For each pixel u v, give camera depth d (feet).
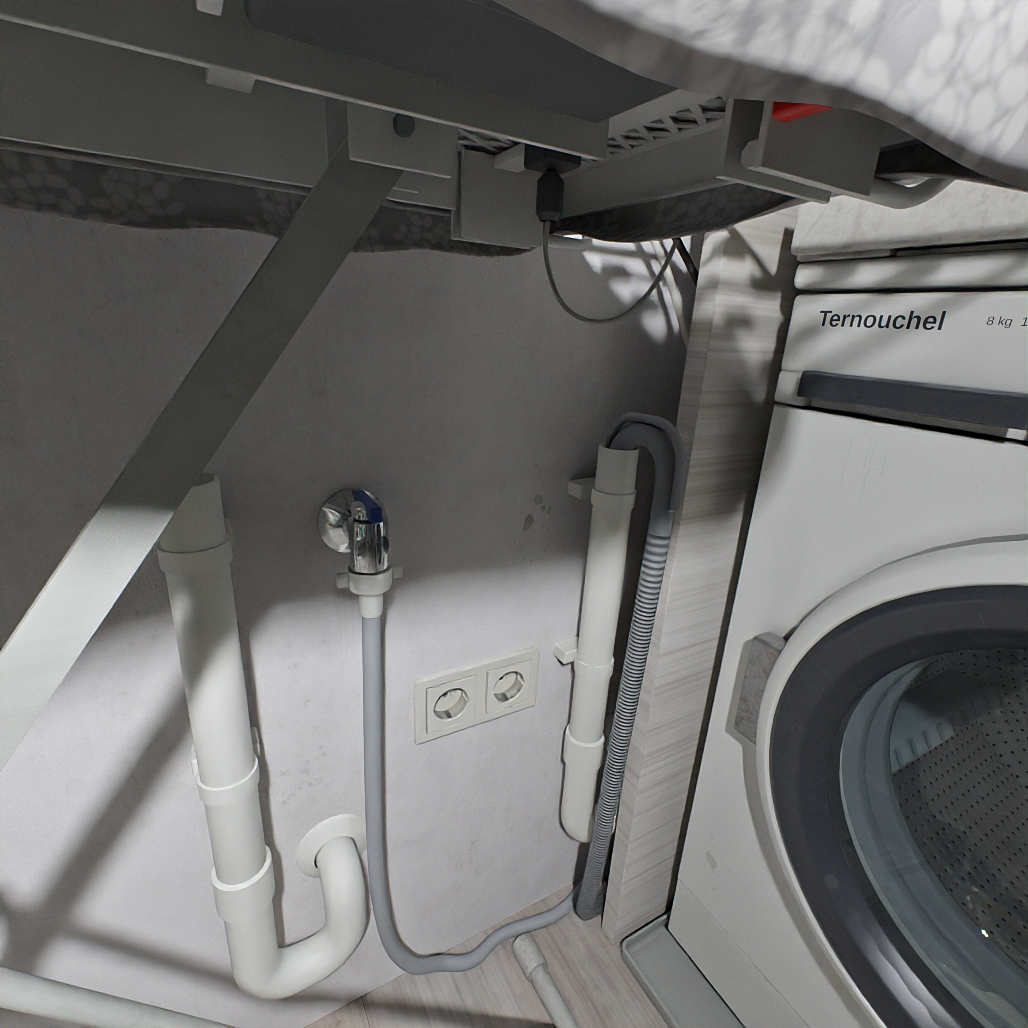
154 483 0.707
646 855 2.367
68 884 1.518
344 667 1.734
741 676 1.914
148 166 1.052
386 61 0.420
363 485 1.581
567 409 1.849
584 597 1.980
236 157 0.829
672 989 2.311
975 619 1.187
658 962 2.407
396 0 0.338
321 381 1.439
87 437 1.233
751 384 1.773
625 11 0.269
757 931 1.987
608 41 0.277
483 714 2.055
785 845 1.670
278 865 1.842
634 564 2.248
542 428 1.823
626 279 1.805
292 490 1.488
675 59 0.295
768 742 1.688
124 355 1.220
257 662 1.589
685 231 1.007
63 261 1.124
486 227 1.168
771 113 0.548
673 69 0.299
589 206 1.227
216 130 0.808
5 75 0.691
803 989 1.846
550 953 2.430
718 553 1.962
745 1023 2.100
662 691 2.053
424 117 0.553
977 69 0.377
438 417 1.630
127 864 1.583
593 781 2.211
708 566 1.956
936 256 1.266
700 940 2.261
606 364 1.871
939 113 0.388
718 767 2.055
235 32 0.461
